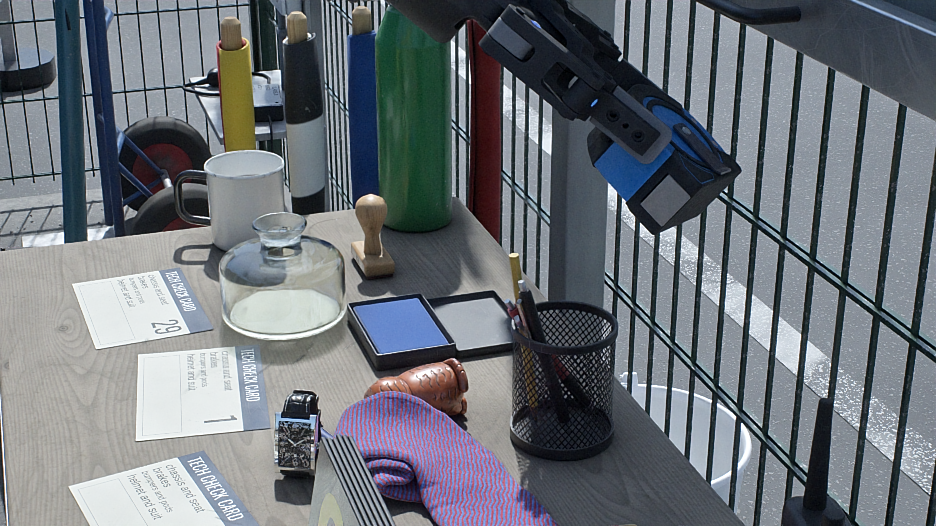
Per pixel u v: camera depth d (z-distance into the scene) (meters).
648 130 0.714
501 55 0.695
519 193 1.923
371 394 1.135
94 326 1.319
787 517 0.846
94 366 1.250
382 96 1.474
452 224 1.543
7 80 4.583
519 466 1.101
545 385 1.170
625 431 1.148
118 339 1.295
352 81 1.668
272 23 3.574
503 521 1.023
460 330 1.306
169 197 3.093
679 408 2.234
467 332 1.302
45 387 1.215
